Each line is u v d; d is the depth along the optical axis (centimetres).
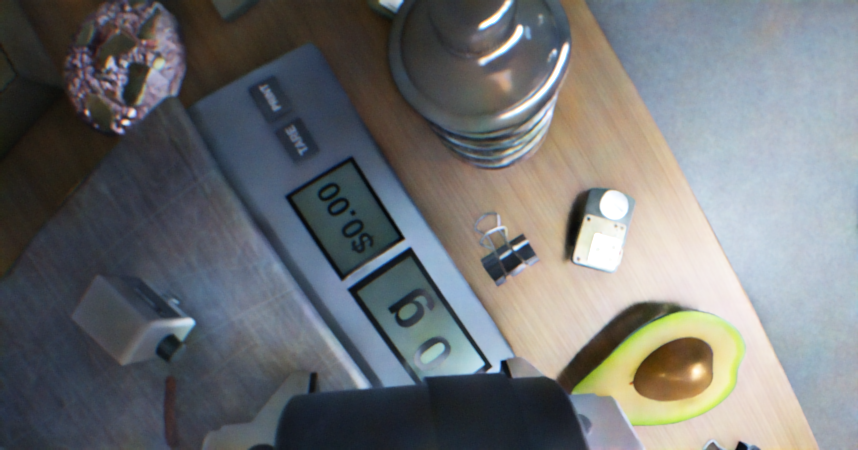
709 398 35.3
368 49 23.8
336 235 24.6
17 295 16.9
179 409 22.9
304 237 23.7
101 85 17.3
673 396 33.7
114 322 16.0
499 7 12.7
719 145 114.3
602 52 28.0
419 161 27.5
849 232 132.2
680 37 101.5
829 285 136.5
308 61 21.4
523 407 7.6
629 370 33.6
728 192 119.5
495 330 31.2
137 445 22.5
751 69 108.6
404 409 6.9
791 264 131.2
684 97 107.6
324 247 24.4
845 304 140.1
